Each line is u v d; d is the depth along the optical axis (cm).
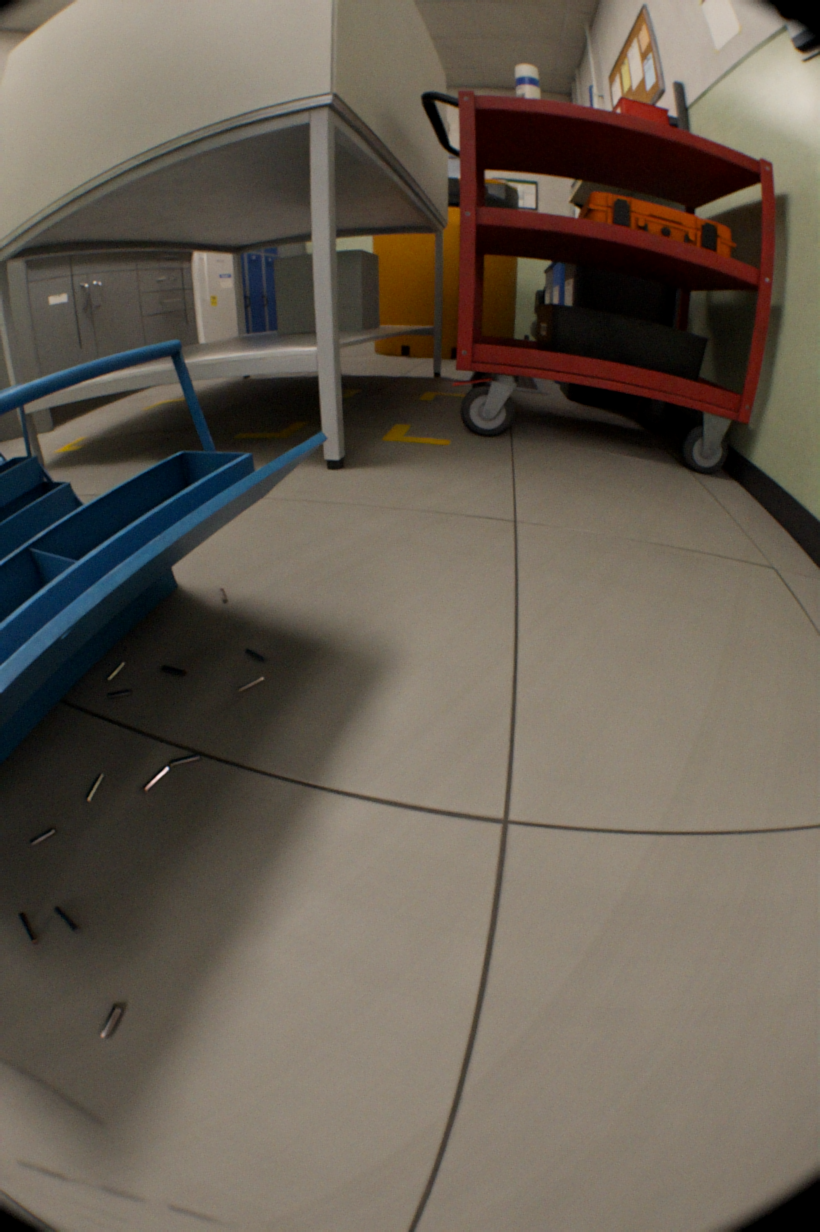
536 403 133.5
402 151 66.0
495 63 146.3
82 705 34.5
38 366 130.6
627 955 18.5
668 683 36.3
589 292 114.8
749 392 67.9
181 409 140.2
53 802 26.3
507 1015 16.7
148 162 43.2
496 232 69.9
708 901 20.0
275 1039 15.6
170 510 27.5
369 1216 5.7
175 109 34.5
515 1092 12.6
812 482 55.5
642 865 23.3
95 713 33.9
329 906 22.7
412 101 61.4
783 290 51.2
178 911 21.5
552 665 38.9
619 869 23.3
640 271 82.9
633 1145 7.6
